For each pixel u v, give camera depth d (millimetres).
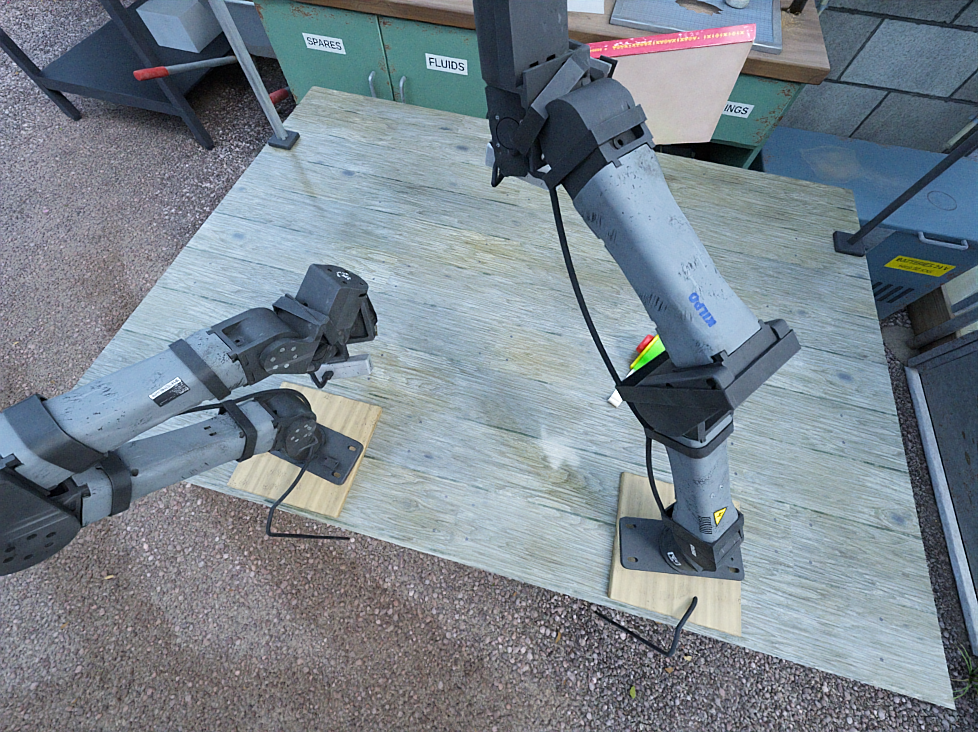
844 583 608
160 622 1186
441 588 1245
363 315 588
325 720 1097
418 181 967
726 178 1001
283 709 1107
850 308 835
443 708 1117
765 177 1007
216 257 850
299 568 1259
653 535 608
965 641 1220
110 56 2045
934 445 1482
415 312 802
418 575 1255
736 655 1186
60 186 1956
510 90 313
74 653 1146
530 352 769
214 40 2135
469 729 1099
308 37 1200
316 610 1209
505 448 686
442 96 1263
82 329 1611
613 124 284
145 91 1926
